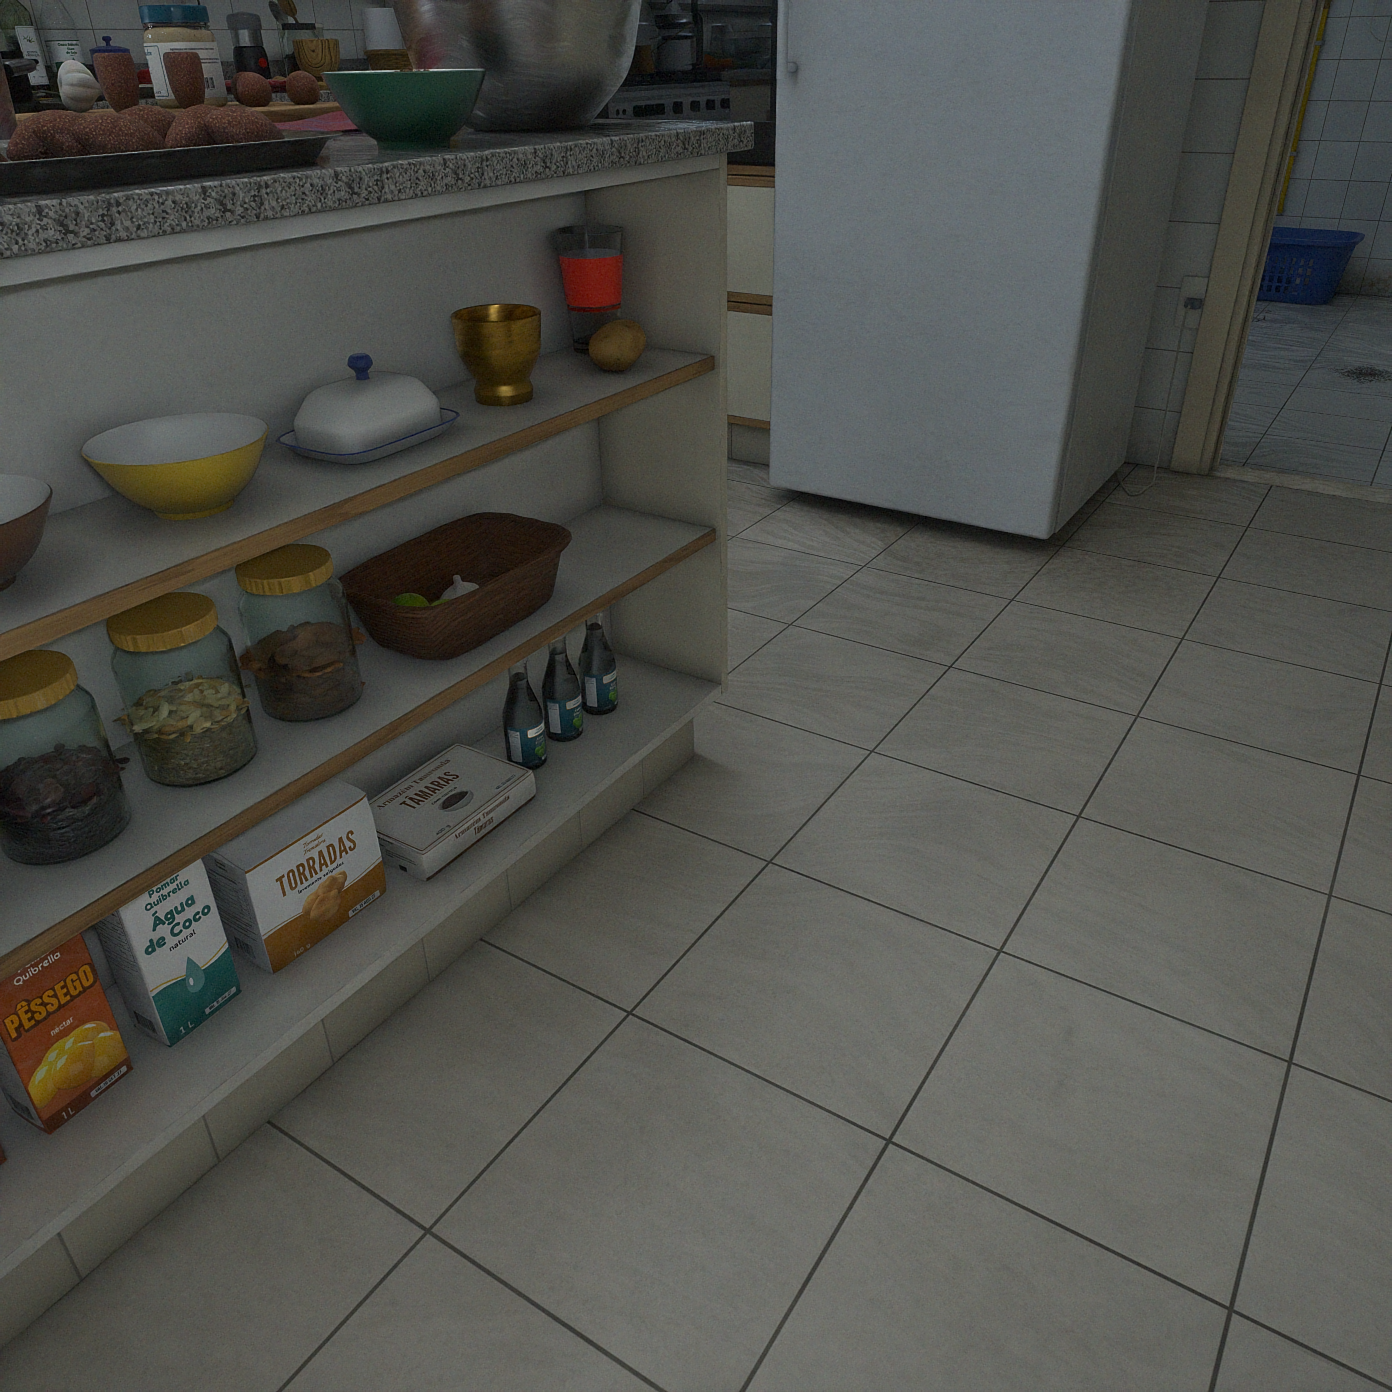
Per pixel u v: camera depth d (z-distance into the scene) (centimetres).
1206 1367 94.2
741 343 280.4
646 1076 122.0
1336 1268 101.6
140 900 101.2
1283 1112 116.5
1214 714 185.5
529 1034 127.5
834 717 186.7
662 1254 103.9
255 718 113.7
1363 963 135.1
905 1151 113.2
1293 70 241.8
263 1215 108.1
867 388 248.3
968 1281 101.2
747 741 180.7
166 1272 103.2
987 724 184.0
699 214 137.2
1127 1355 95.2
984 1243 104.3
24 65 100.4
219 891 115.1
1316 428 320.6
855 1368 94.7
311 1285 101.9
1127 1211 106.9
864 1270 102.2
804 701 191.4
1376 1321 97.4
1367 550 243.8
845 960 137.0
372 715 113.9
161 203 75.9
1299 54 240.0
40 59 274.2
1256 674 197.0
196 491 92.8
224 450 102.3
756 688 195.6
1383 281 480.4
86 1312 100.0
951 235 223.9
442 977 135.6
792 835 158.9
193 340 104.8
